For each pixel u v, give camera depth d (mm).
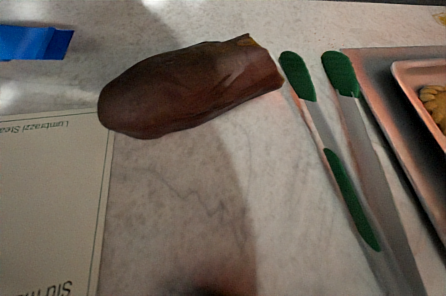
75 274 92
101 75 143
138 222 106
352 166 147
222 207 117
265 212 120
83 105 131
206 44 148
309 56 197
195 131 137
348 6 258
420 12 289
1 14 152
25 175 106
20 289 86
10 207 99
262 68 119
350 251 119
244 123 147
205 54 129
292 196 128
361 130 149
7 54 103
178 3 197
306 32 214
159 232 106
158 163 122
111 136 124
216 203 118
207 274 101
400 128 162
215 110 104
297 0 242
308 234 119
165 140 130
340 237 122
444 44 258
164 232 106
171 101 94
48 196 104
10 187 102
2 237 93
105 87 109
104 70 146
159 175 119
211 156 131
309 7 239
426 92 177
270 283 104
